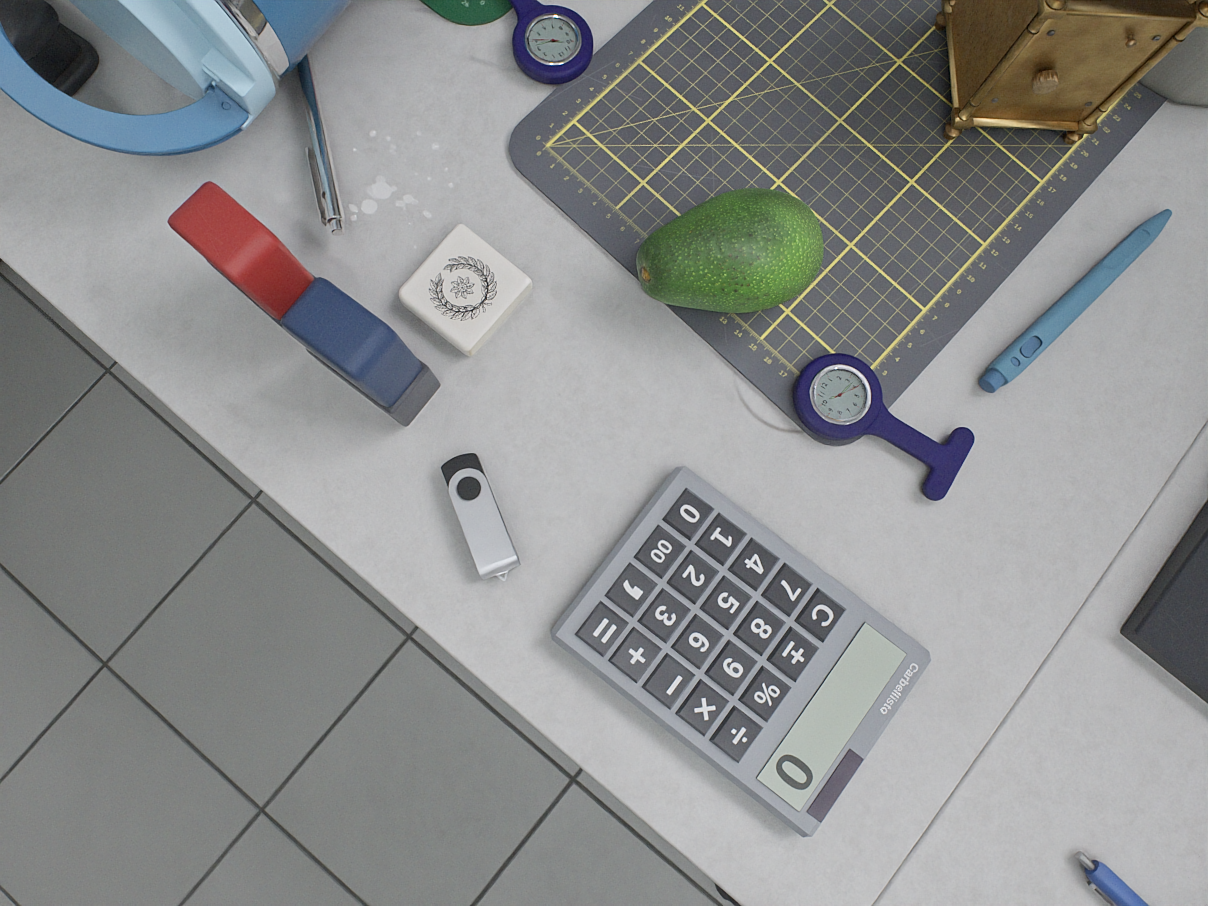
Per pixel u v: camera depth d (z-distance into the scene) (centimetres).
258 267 31.5
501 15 41.5
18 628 106.7
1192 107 41.9
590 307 39.1
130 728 104.9
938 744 35.9
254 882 102.0
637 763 35.5
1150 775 35.9
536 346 38.6
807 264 34.7
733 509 36.2
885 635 35.4
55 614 107.2
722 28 41.6
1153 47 33.8
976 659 36.6
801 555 36.2
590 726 35.7
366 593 108.7
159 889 101.6
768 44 41.5
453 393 38.1
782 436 38.2
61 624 107.1
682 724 34.6
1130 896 34.1
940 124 40.9
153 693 105.7
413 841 103.5
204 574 108.6
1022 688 36.5
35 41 37.0
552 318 38.9
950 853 35.1
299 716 105.7
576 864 103.5
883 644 35.3
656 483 37.6
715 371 38.7
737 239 33.5
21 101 32.6
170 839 102.7
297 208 39.5
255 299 32.9
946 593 37.1
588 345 38.7
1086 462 38.4
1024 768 35.8
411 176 40.0
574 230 39.7
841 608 35.3
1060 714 36.3
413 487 37.3
